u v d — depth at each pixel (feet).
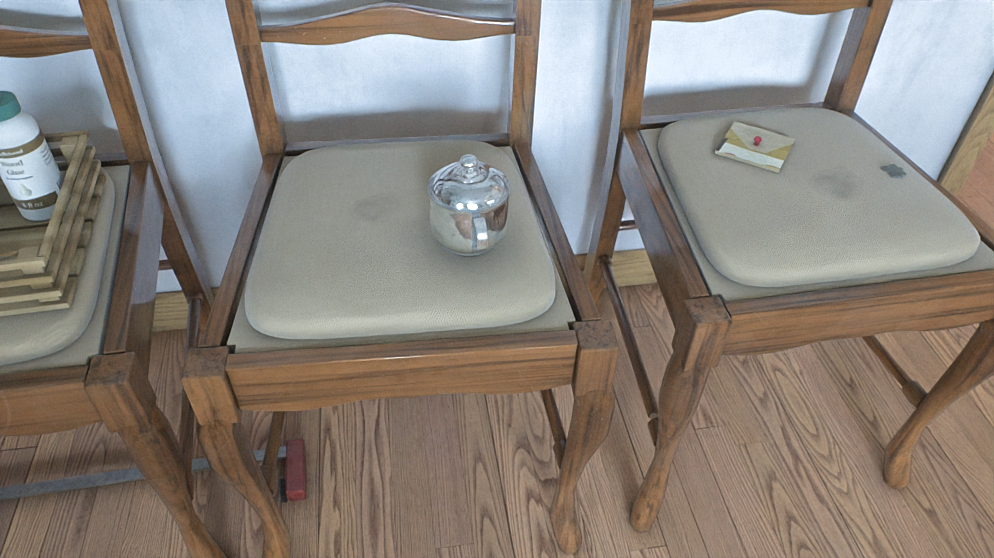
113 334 2.588
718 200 3.053
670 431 3.126
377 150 3.275
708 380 4.399
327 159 3.216
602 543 3.645
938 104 4.370
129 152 3.312
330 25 3.098
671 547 3.636
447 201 2.572
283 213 2.953
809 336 2.883
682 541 3.660
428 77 3.749
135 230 2.996
